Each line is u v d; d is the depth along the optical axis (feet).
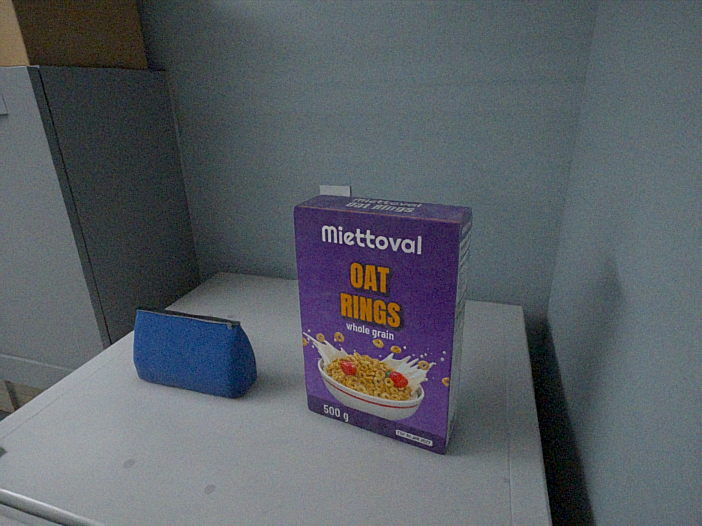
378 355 1.660
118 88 2.748
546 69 2.422
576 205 2.301
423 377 1.605
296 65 2.857
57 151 2.403
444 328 1.494
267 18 2.811
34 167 2.442
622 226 1.524
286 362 2.300
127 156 2.860
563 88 2.428
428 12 2.507
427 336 1.535
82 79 2.507
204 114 3.201
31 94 2.265
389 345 1.621
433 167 2.805
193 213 3.554
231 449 1.757
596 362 1.688
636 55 1.556
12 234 2.743
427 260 1.436
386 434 1.783
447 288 1.438
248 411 1.960
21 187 2.569
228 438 1.813
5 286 2.954
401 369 1.637
